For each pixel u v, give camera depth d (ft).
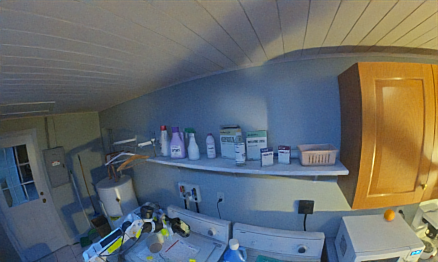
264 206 3.515
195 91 3.959
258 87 3.235
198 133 4.083
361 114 1.626
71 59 1.444
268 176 3.386
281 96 3.047
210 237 3.481
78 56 1.455
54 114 4.825
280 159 2.672
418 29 0.829
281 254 2.657
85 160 6.431
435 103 0.950
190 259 2.623
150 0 0.979
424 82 1.020
